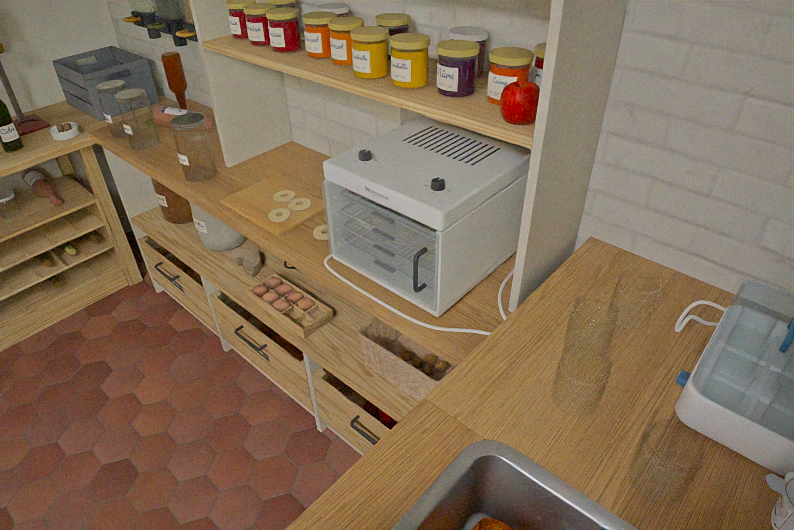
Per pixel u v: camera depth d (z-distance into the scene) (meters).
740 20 0.834
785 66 0.821
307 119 1.753
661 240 1.114
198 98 2.191
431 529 0.739
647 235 1.131
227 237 1.980
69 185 2.328
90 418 1.905
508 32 1.126
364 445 1.647
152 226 2.167
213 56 1.512
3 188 2.346
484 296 1.184
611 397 0.855
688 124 0.968
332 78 1.174
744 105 0.889
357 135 1.621
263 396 1.986
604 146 1.103
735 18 0.838
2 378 2.056
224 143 1.659
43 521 1.587
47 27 2.226
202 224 1.938
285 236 1.385
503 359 0.927
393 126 1.498
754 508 0.696
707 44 0.884
